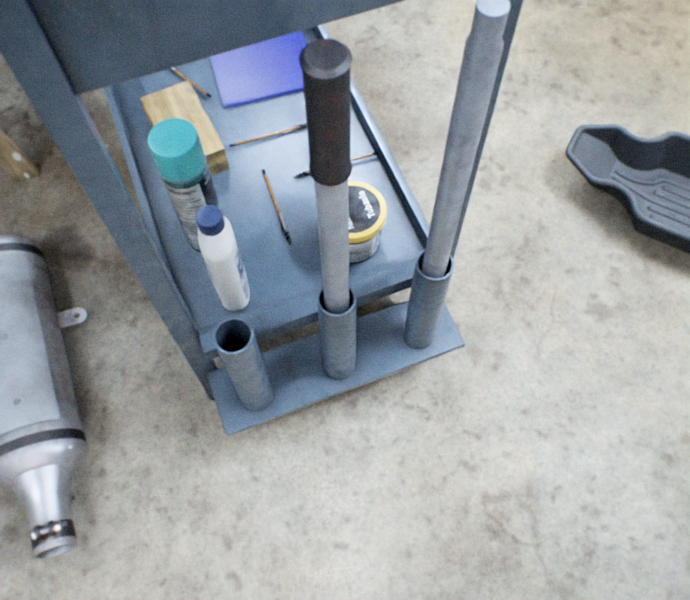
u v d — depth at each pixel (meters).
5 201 1.282
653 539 1.013
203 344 0.883
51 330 1.083
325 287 0.764
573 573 0.993
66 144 0.530
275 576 0.993
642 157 1.269
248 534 1.019
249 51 1.236
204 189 0.922
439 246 0.767
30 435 0.972
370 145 1.148
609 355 1.141
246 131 1.162
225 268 0.897
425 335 0.972
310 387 0.993
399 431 1.086
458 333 1.029
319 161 0.551
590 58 1.433
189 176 0.881
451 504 1.036
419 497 1.041
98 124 1.362
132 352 1.148
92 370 1.134
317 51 0.469
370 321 1.039
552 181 1.296
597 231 1.247
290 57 1.226
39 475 0.964
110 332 1.164
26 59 0.454
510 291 1.194
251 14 0.502
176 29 0.489
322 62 0.465
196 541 1.015
